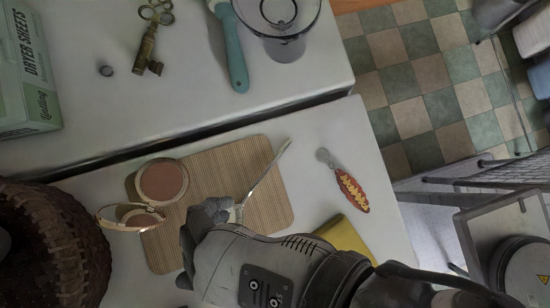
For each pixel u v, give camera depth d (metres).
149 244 0.353
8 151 0.337
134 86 0.370
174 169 0.360
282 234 0.388
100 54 0.366
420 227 1.225
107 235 0.348
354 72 1.395
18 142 0.340
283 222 0.386
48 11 0.359
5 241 0.303
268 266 0.157
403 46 1.461
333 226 0.390
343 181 0.399
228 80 0.393
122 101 0.365
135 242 0.353
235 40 0.373
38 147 0.343
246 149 0.386
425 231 1.227
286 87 0.408
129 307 0.345
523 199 0.526
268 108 0.409
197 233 0.178
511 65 1.578
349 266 0.145
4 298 0.319
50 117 0.333
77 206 0.321
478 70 1.533
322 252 0.160
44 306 0.326
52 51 0.356
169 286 0.356
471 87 1.515
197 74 0.386
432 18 1.509
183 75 0.383
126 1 0.378
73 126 0.352
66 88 0.355
